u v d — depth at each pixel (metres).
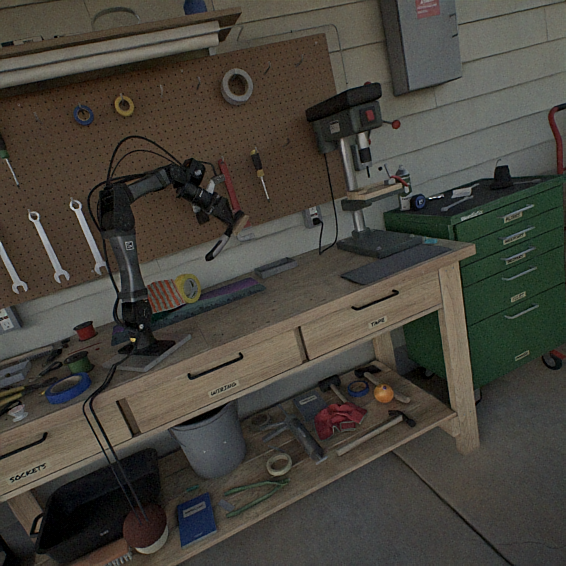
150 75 1.456
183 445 1.563
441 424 1.670
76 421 1.087
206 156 1.587
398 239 1.536
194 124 1.545
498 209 1.607
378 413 1.712
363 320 1.335
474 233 1.593
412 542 1.392
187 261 1.711
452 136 2.023
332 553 1.431
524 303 1.785
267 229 1.802
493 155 2.140
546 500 1.405
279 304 1.305
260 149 1.653
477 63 1.986
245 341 1.148
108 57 1.254
